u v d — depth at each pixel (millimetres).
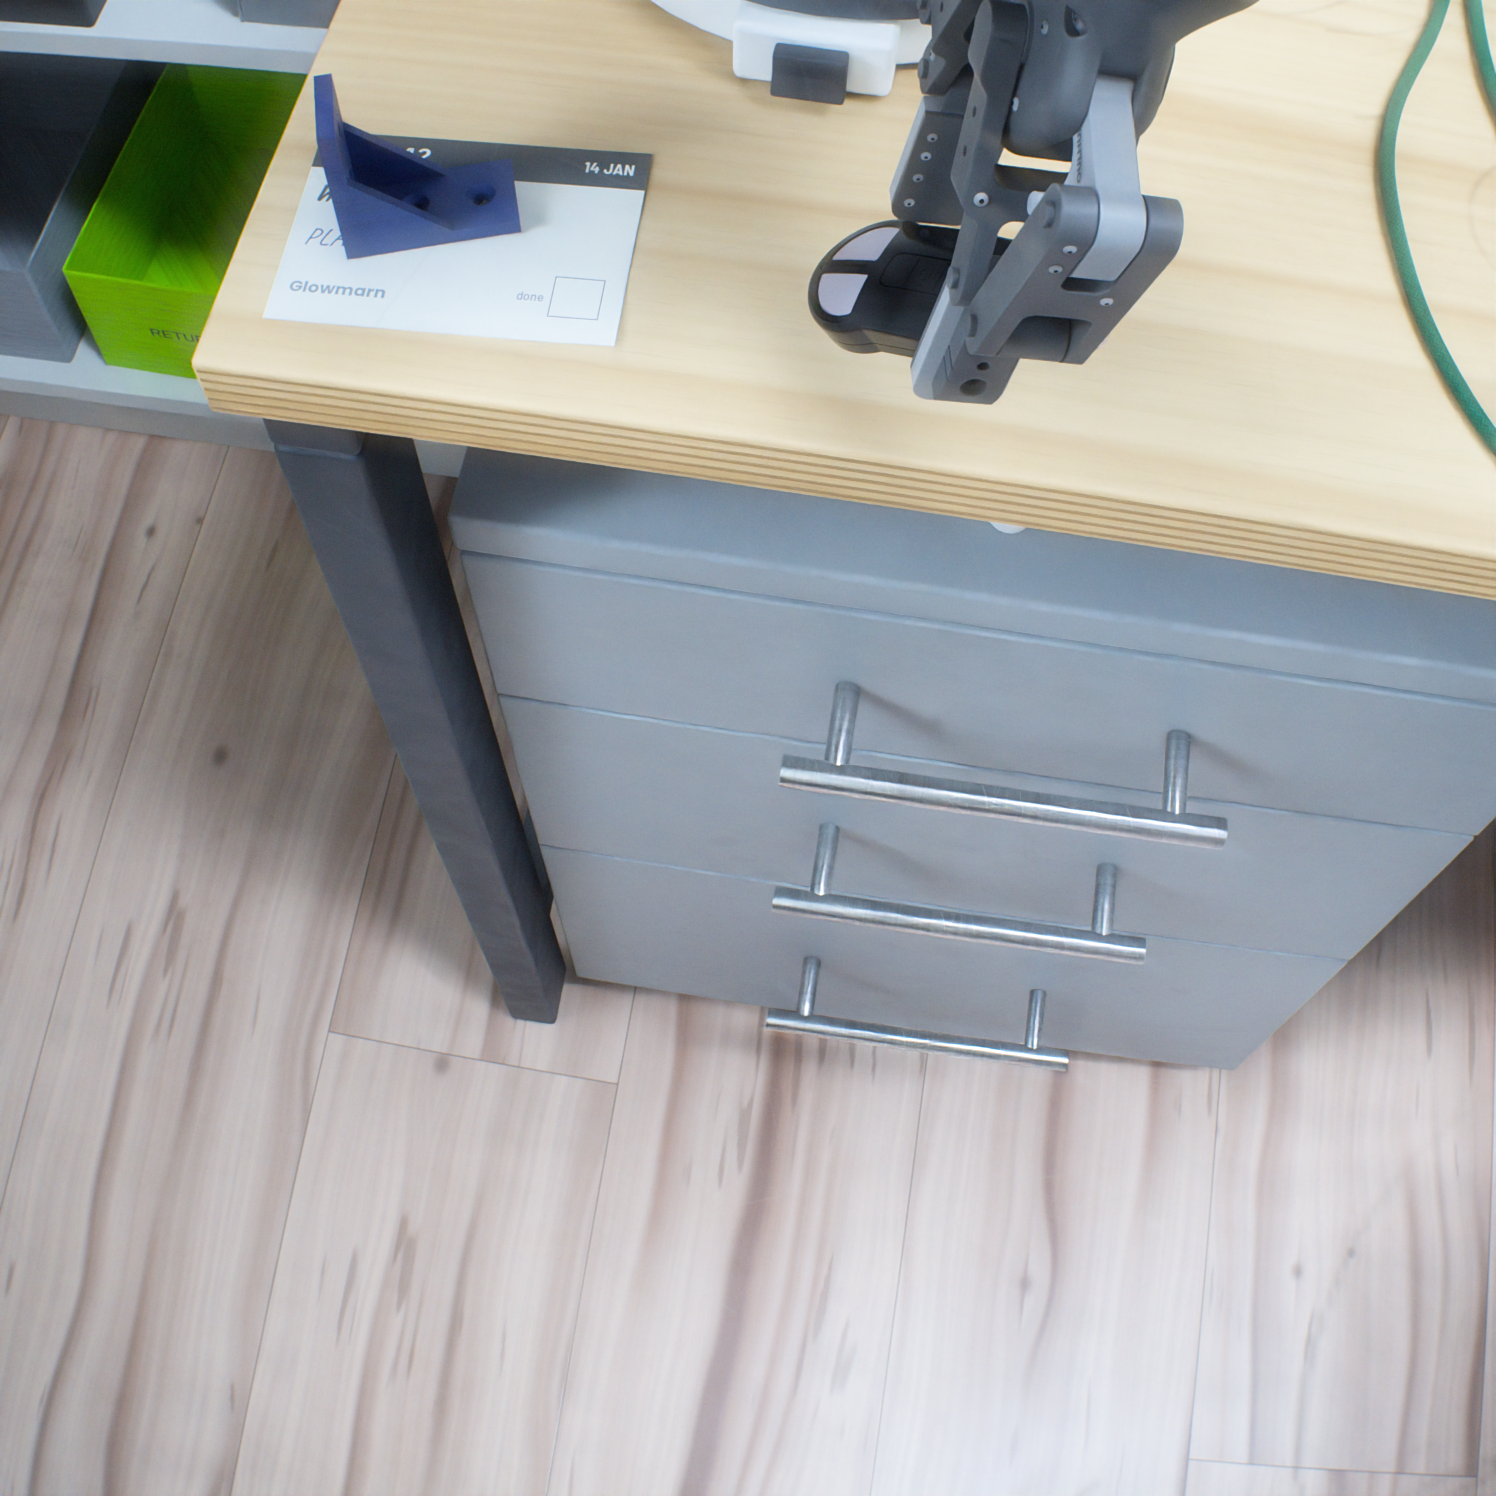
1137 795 746
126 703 1221
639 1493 1006
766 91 534
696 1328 1055
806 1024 984
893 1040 983
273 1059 1114
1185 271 511
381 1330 1040
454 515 620
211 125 1329
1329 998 1178
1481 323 511
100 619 1249
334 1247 1061
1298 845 772
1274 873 804
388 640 652
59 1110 1085
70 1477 977
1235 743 691
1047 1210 1103
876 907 801
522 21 542
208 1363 1020
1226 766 710
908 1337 1061
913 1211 1098
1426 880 790
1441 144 543
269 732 1219
